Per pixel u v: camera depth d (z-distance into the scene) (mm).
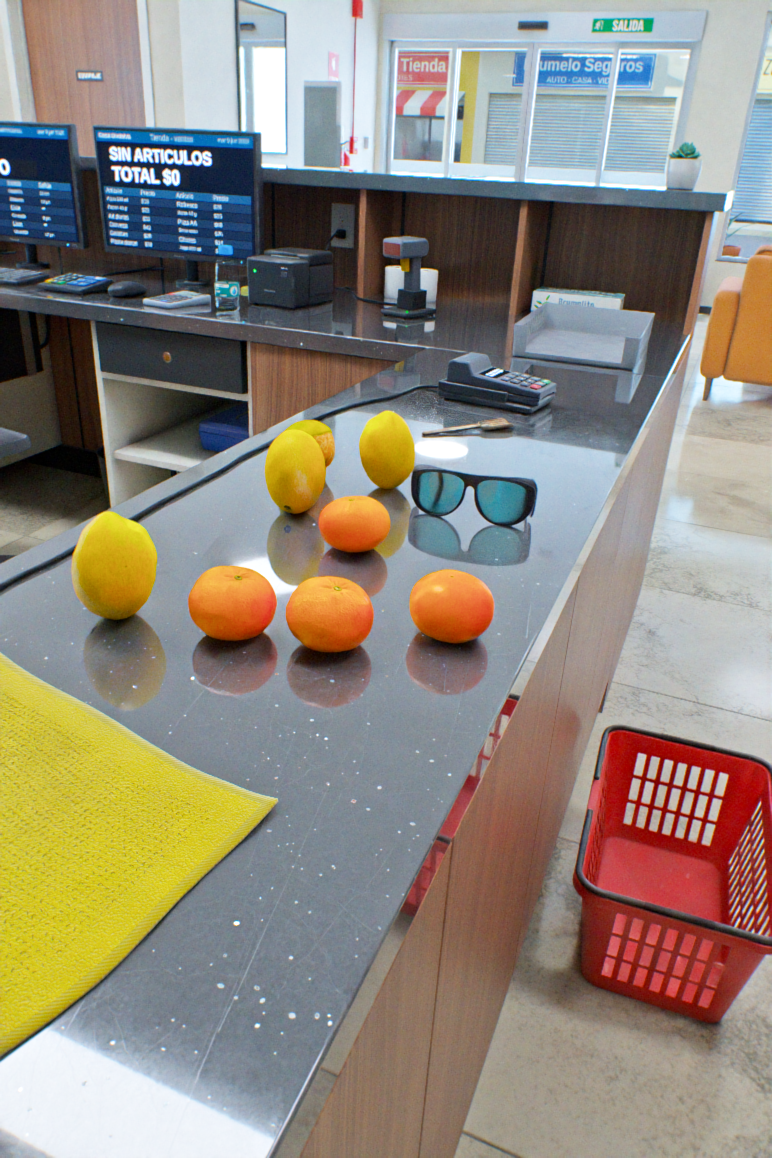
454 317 2139
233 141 2175
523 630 729
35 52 5788
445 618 675
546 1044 1238
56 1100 355
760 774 1478
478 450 1173
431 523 932
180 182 2278
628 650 2255
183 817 505
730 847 1533
